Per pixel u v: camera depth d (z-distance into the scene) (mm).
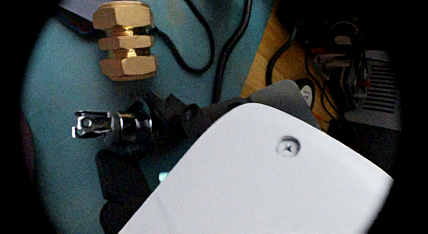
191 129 74
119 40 84
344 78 285
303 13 173
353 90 293
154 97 99
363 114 339
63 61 96
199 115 76
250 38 180
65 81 99
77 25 90
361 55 284
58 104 99
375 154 266
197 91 155
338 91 307
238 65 177
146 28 96
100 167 94
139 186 101
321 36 198
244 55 179
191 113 81
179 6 131
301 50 245
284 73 229
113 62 90
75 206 113
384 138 262
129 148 117
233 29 165
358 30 159
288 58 229
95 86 110
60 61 95
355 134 306
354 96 307
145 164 140
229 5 157
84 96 107
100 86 112
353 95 308
